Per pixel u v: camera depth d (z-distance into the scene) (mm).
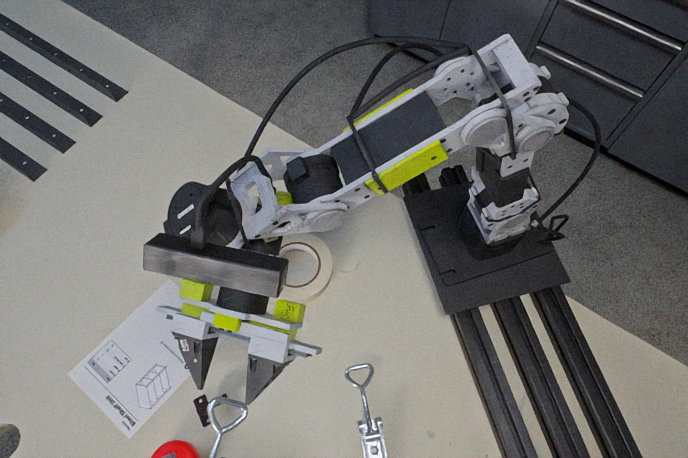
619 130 1828
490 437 796
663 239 1855
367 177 512
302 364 832
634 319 1712
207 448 770
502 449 774
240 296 559
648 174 1964
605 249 1825
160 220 937
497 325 877
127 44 1126
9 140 999
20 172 961
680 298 1754
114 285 877
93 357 821
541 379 806
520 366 831
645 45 1551
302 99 2067
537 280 868
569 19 1626
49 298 861
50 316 848
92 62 1098
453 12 1825
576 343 834
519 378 839
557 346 850
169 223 519
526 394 828
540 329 878
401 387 823
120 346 830
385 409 807
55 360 817
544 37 1723
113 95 1035
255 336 556
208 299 588
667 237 1859
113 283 879
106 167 982
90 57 1104
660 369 856
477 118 473
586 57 1691
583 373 807
